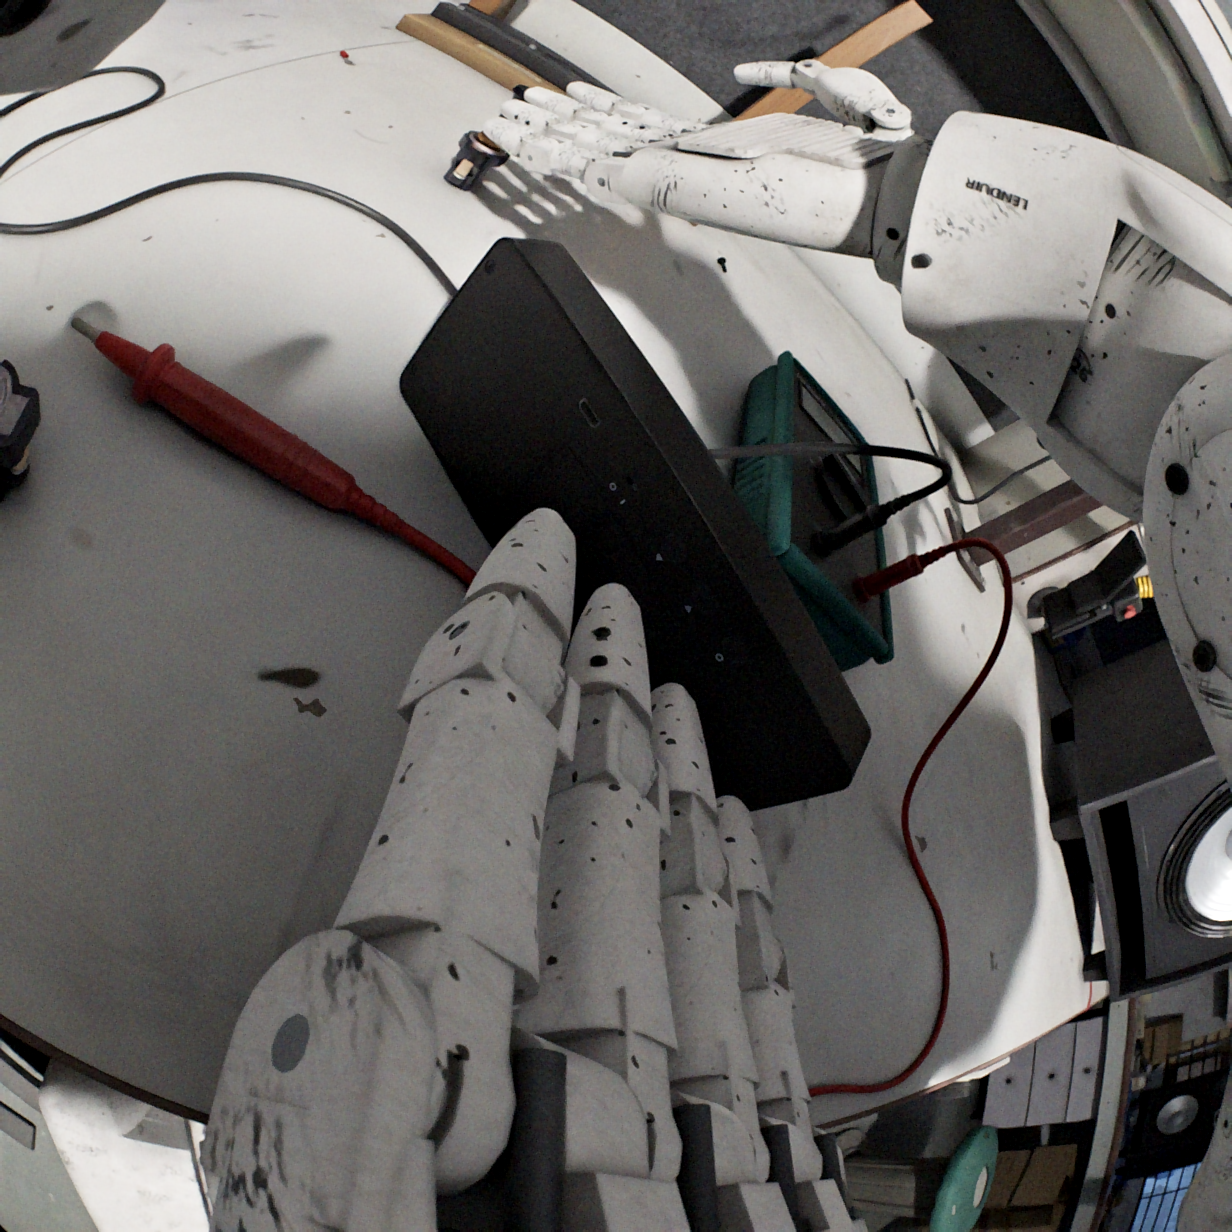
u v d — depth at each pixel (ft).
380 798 0.416
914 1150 4.569
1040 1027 1.233
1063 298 0.333
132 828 0.279
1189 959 1.401
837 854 0.773
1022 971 1.200
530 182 0.950
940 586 1.592
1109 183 0.237
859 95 0.491
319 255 0.552
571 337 0.434
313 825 0.373
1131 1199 2.887
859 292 2.372
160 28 0.409
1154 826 1.473
